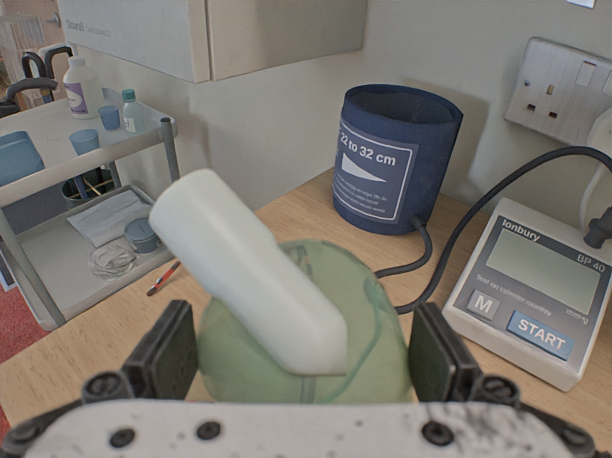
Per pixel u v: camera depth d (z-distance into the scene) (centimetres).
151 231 86.8
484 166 41.6
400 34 40.5
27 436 7.1
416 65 41.2
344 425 5.9
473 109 39.3
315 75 51.6
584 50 29.0
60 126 75.2
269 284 10.2
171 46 28.5
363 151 32.5
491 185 42.1
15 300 127.6
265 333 10.2
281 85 56.9
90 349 24.9
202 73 28.9
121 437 5.4
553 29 30.0
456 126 31.3
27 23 128.1
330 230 37.5
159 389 9.7
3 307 124.4
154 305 28.6
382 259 34.6
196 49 27.4
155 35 29.3
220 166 80.4
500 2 31.9
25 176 56.3
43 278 80.0
